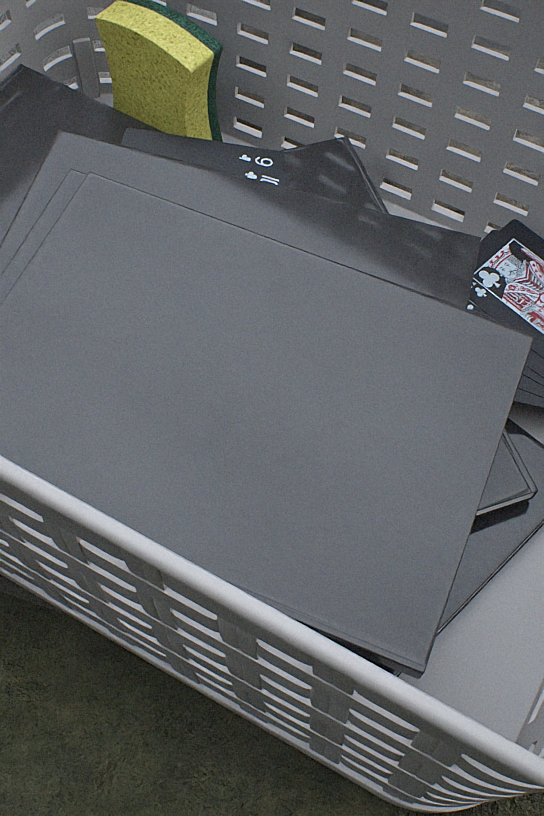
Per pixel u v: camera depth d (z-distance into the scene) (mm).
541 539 471
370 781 404
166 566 269
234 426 429
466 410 441
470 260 507
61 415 425
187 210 483
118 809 410
